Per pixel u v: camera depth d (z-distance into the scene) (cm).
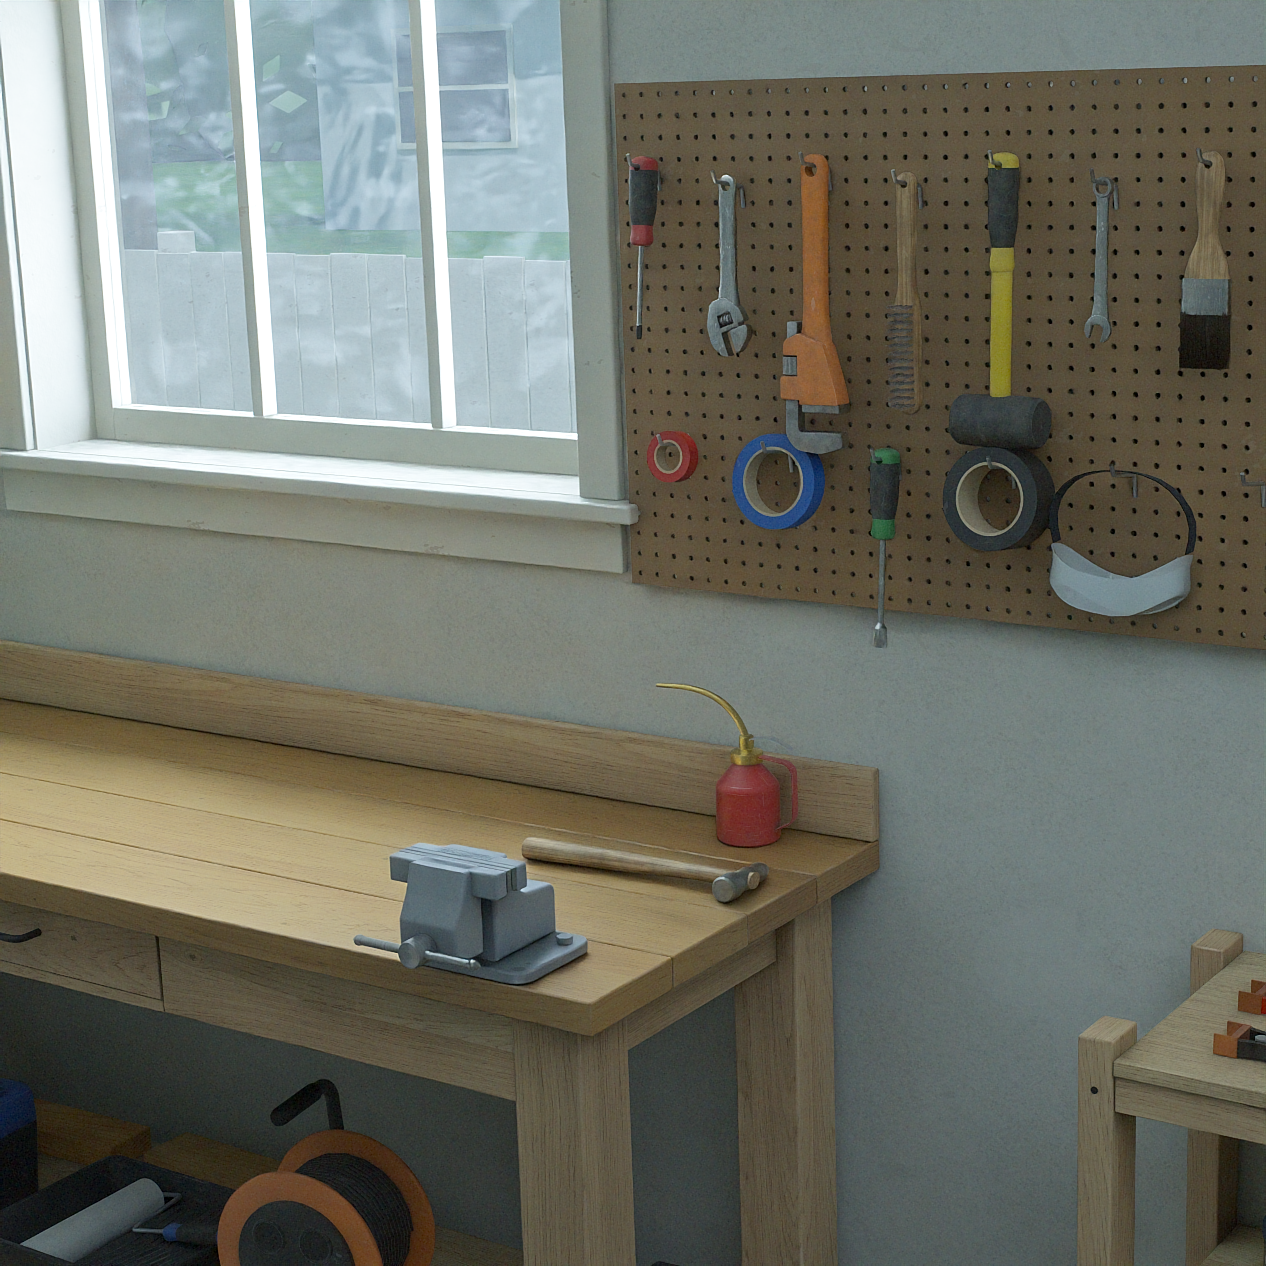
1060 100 266.2
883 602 285.8
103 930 298.9
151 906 286.0
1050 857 288.9
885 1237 313.6
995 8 270.9
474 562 328.5
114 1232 344.7
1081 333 270.4
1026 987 294.4
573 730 321.3
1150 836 281.1
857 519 291.2
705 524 303.5
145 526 362.0
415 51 332.1
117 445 373.0
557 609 322.3
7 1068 406.4
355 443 351.8
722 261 289.4
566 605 321.3
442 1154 354.5
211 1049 377.5
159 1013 382.5
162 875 296.5
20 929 307.6
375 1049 277.2
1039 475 272.3
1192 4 258.5
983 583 283.6
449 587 331.8
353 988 277.2
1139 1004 286.4
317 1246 305.0
